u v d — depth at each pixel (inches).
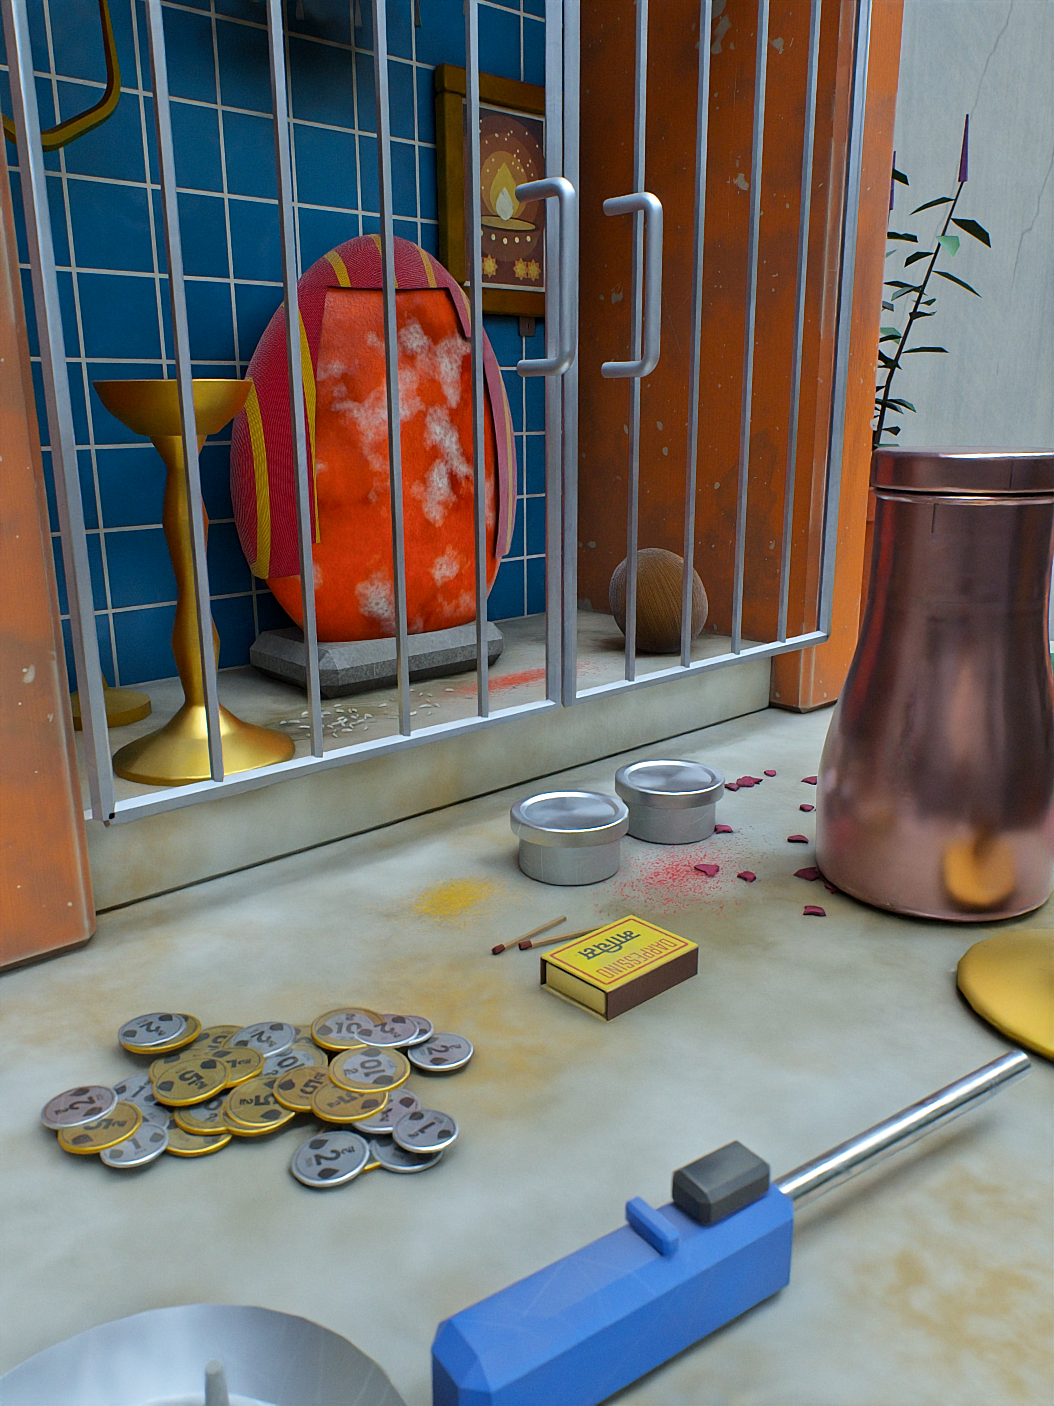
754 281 25.77
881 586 19.09
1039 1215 12.29
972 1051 15.39
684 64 30.88
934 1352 10.53
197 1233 12.12
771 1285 10.94
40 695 17.09
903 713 18.67
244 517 25.12
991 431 58.31
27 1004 16.79
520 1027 16.07
